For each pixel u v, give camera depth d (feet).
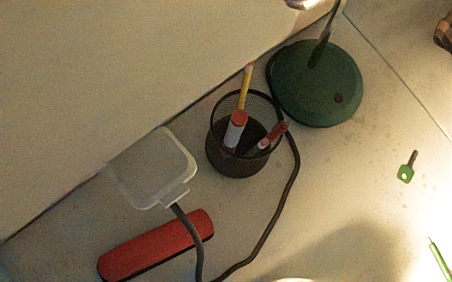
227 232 2.204
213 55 0.996
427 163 2.368
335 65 2.361
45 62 0.605
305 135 2.348
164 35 0.775
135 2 0.634
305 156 2.322
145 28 0.714
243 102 2.058
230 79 2.389
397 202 2.304
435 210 2.311
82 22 0.589
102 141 0.978
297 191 2.277
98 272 2.089
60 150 0.869
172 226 2.023
